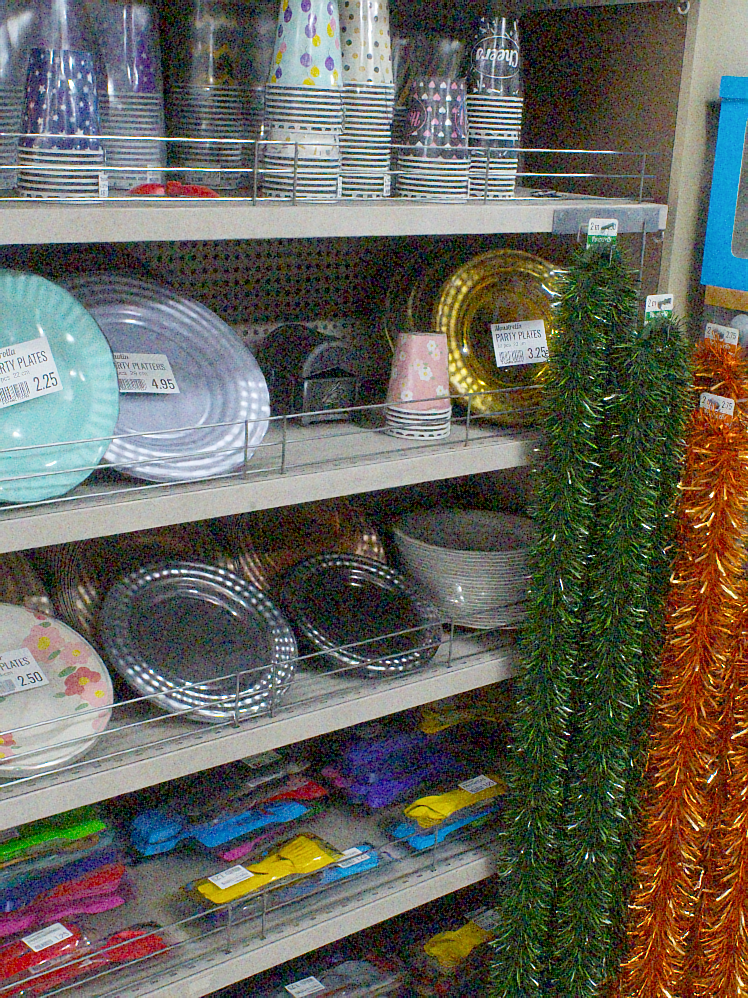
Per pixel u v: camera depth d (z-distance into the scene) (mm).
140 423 1536
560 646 1815
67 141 1337
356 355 1801
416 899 1859
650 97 1889
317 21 1492
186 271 1820
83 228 1323
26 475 1368
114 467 1470
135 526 1439
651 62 1880
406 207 1568
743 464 1871
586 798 1881
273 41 1658
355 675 1773
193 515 1482
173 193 1480
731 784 1892
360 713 1710
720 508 1783
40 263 1594
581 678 1840
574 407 1735
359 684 1747
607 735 1856
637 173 1921
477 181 1724
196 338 1644
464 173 1636
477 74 1699
